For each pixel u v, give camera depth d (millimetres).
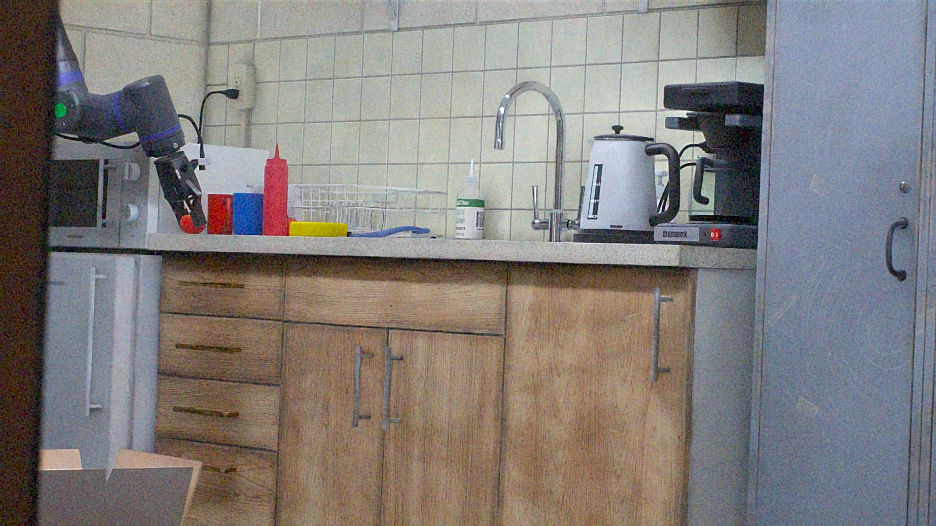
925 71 3868
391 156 5509
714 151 4718
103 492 3959
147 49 5916
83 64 5783
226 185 5446
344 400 4747
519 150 5195
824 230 4009
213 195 5192
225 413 4966
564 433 4289
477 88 5301
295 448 4857
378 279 4684
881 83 3932
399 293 4636
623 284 4194
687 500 4086
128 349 5222
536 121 5159
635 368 4166
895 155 3906
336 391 4767
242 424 4990
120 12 5854
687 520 4090
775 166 4093
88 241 5457
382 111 5538
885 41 3929
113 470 3955
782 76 4088
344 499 4737
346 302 4753
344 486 4738
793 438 4043
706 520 4122
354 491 4715
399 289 4636
